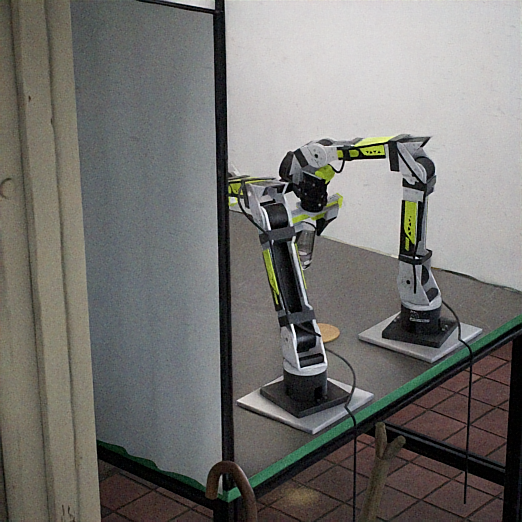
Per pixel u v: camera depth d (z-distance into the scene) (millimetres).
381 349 3418
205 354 2742
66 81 1645
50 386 1723
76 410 1786
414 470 4303
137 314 2844
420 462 4346
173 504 4142
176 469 2903
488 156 3663
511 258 3720
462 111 3684
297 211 3506
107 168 2781
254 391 3203
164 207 2701
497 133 3627
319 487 4220
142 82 2637
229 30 4105
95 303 2912
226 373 2746
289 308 3164
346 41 3848
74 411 1784
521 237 3679
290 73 4011
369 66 3829
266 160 4150
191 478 2900
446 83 3685
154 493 4198
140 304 2832
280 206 3149
